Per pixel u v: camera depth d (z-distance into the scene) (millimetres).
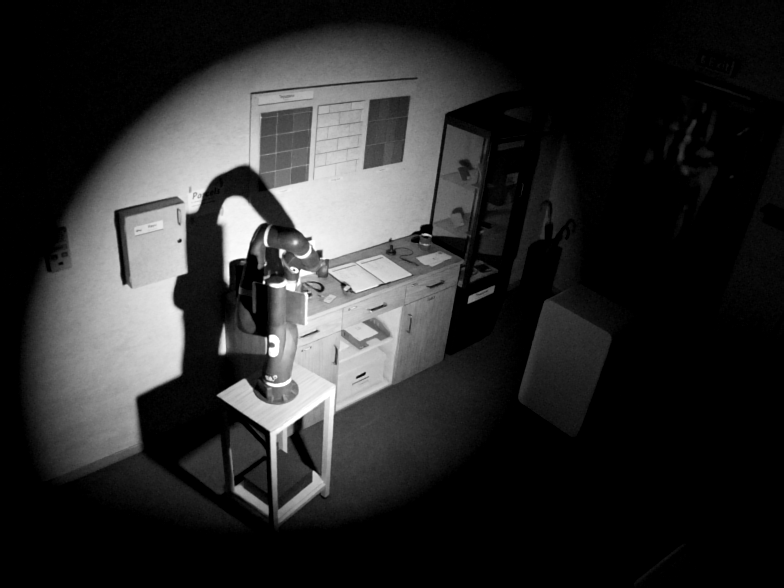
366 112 3585
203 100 2847
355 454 3755
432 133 4089
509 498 3571
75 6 2210
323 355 3596
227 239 3326
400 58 3593
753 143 4072
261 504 3142
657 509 3571
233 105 2977
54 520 1795
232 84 2917
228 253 3373
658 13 4278
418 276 3885
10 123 2239
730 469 3922
